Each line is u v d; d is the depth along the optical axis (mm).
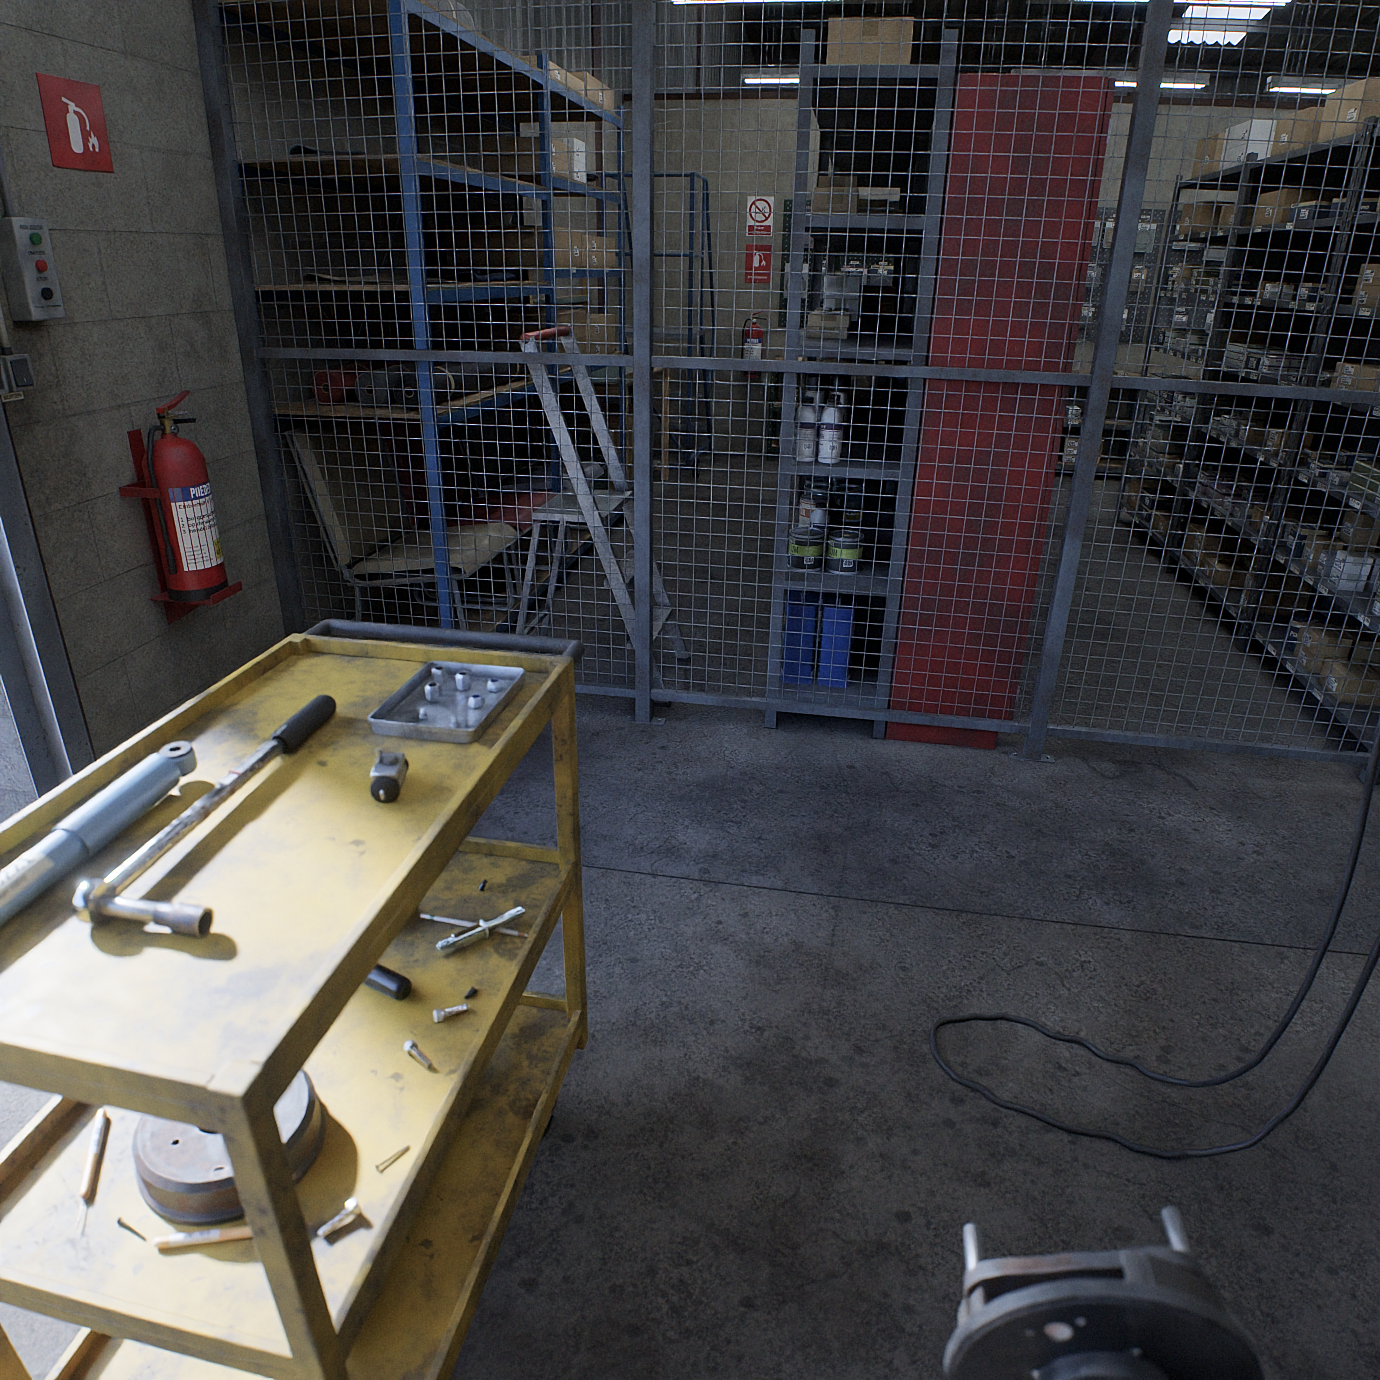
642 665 3044
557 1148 1615
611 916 2206
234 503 2908
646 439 2742
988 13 12482
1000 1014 1910
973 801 2709
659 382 7635
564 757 1413
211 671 2873
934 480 2662
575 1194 1532
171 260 2522
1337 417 3893
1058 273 2423
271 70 2844
